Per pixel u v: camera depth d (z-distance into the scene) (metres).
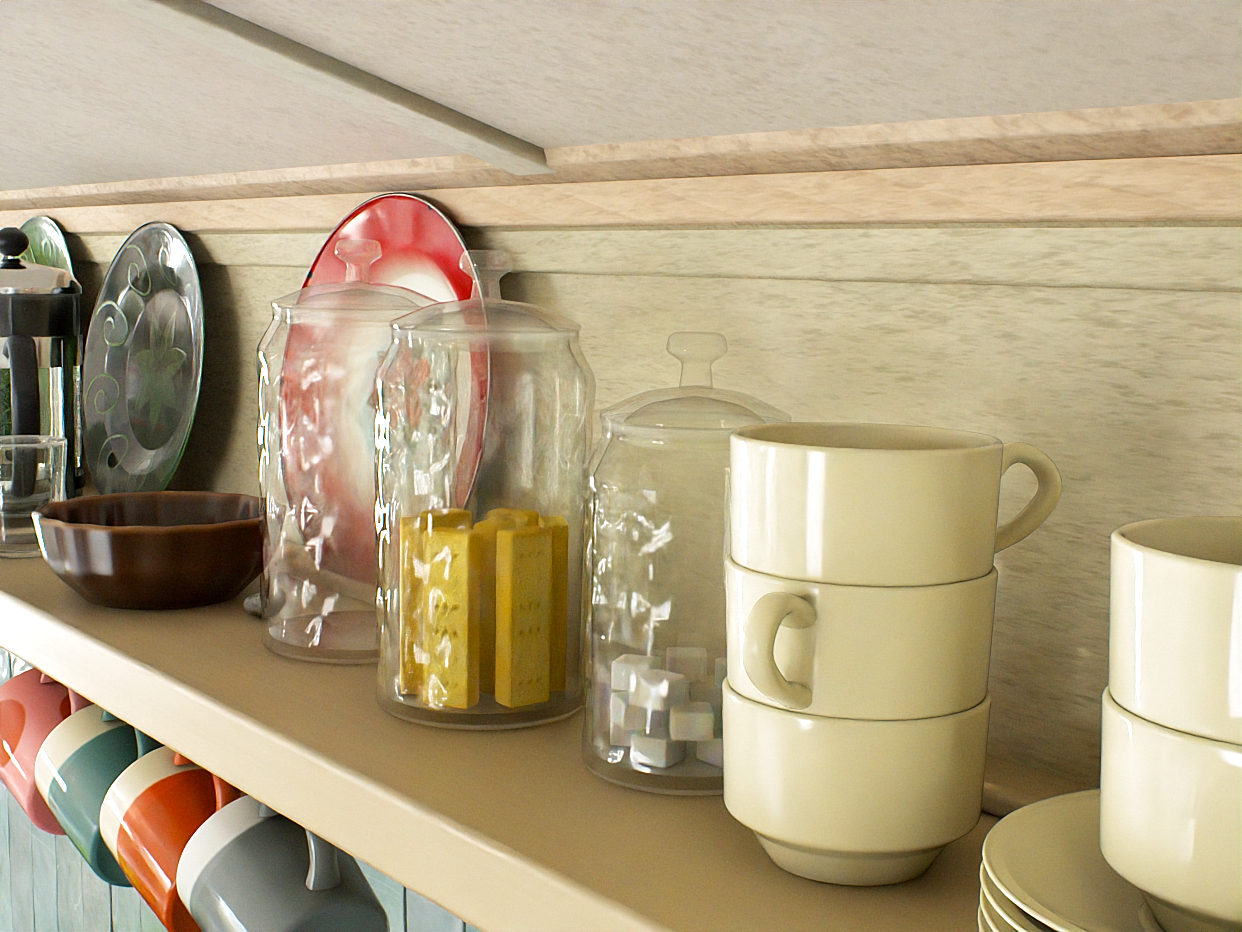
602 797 0.589
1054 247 0.603
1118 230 0.581
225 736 0.698
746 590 0.504
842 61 0.563
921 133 0.610
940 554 0.484
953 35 0.513
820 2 0.512
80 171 1.205
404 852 0.585
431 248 0.916
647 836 0.550
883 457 0.475
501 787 0.598
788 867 0.517
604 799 0.587
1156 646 0.378
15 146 1.160
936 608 0.485
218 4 0.674
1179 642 0.371
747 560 0.505
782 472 0.488
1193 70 0.493
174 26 0.694
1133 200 0.566
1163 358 0.579
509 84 0.693
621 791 0.597
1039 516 0.526
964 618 0.491
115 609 0.887
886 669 0.484
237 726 0.688
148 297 1.250
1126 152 0.562
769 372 0.738
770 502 0.493
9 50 0.852
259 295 1.130
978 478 0.489
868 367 0.690
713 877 0.514
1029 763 0.636
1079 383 0.608
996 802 0.574
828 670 0.487
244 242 1.124
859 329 0.693
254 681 0.742
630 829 0.556
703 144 0.705
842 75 0.577
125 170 1.153
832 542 0.482
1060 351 0.614
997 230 0.622
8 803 1.615
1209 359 0.565
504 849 0.537
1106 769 0.401
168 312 1.221
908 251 0.659
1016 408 0.631
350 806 0.614
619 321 0.820
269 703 0.705
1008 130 0.580
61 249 1.362
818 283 0.710
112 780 0.950
